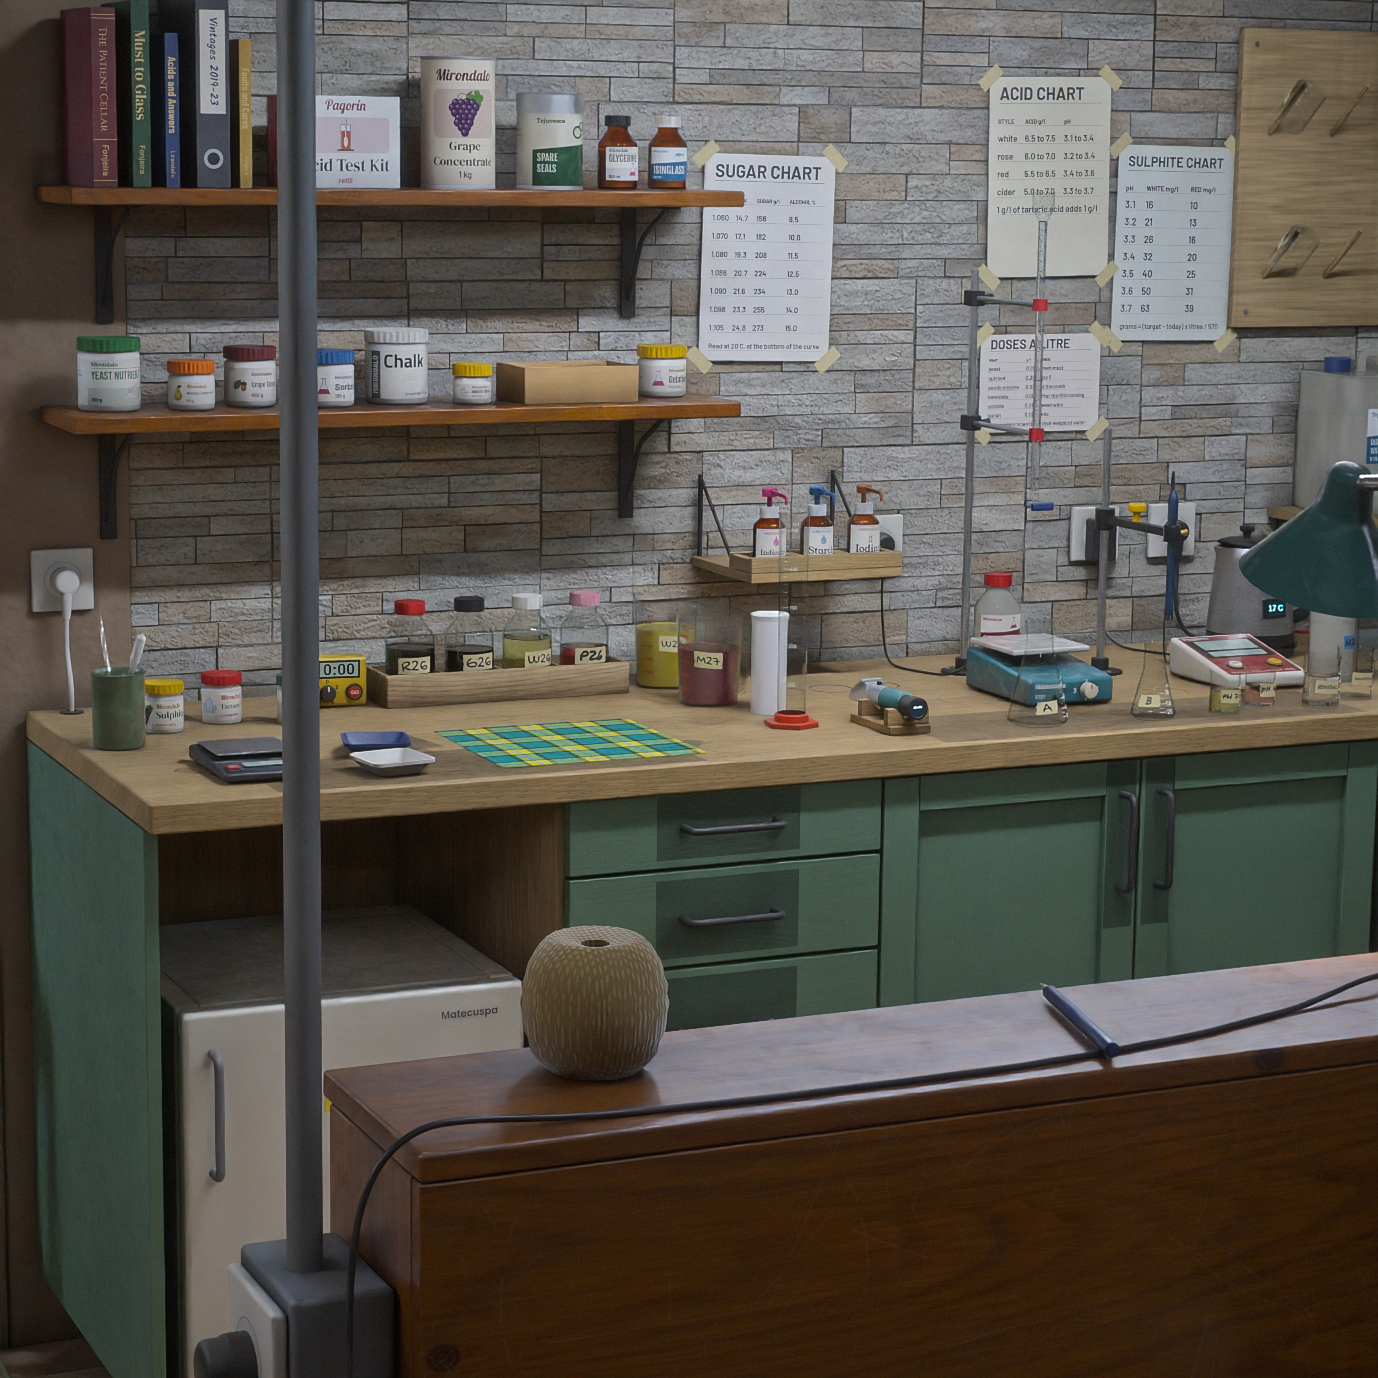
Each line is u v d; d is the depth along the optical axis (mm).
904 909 4154
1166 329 4931
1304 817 4406
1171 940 4347
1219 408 5005
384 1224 1666
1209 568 5044
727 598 4704
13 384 4216
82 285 4233
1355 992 1938
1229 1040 1831
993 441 4847
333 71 4331
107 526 4294
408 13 4361
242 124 4121
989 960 4232
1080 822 4256
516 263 4483
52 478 4258
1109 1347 1802
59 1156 4248
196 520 4351
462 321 4463
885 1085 1731
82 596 4291
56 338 4230
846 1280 1723
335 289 4382
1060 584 4935
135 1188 3871
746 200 4605
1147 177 4874
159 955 3770
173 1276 3926
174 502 4339
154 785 3808
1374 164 5025
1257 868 4387
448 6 4381
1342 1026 1863
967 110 4735
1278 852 4397
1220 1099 1806
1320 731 4369
